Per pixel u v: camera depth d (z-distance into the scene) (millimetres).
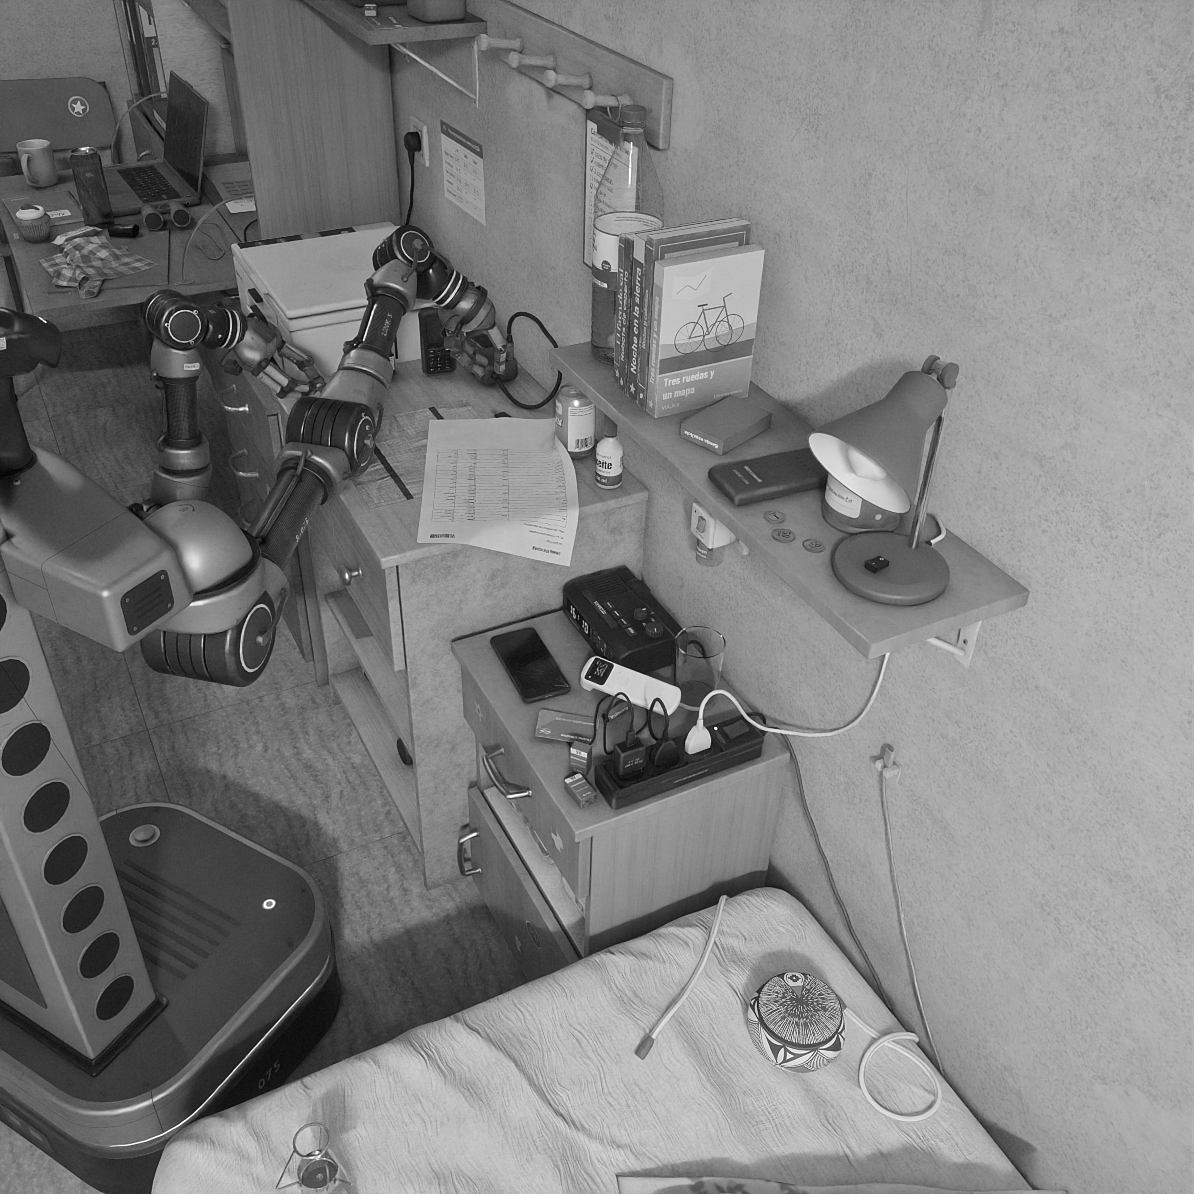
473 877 2147
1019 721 1283
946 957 1521
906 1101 1416
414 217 2615
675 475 1381
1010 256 1126
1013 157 1093
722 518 1309
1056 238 1073
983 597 1185
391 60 2489
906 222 1240
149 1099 1592
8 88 3536
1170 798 1123
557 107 1874
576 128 1836
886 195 1256
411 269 1758
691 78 1523
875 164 1259
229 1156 1342
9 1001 1667
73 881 1468
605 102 1621
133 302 2483
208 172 3114
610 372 1561
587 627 1812
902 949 1610
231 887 1875
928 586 1170
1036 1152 1457
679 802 1601
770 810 1730
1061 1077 1376
